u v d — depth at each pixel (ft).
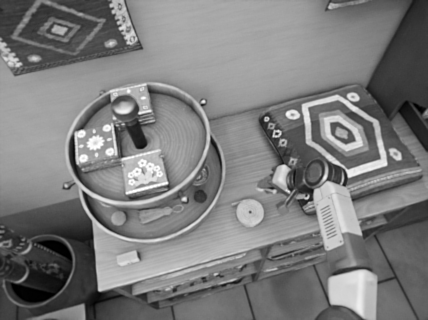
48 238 4.861
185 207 2.996
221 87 3.558
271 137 3.575
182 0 2.568
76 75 2.915
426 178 3.666
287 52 3.365
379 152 3.221
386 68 3.800
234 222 3.352
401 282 5.773
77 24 2.196
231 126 3.931
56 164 3.963
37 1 1.997
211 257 3.189
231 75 3.438
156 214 2.916
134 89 2.738
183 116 2.807
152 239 2.755
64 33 2.229
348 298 1.890
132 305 5.727
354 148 3.258
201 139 2.688
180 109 2.845
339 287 1.949
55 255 4.604
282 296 5.722
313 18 3.071
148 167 2.450
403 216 5.089
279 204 2.589
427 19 3.078
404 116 4.041
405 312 5.541
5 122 3.169
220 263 4.019
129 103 2.213
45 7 2.039
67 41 2.292
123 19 2.296
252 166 3.660
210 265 3.974
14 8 1.997
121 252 3.239
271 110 3.651
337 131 3.398
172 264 3.168
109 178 2.539
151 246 3.259
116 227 2.924
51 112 3.216
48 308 4.599
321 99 3.616
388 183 3.211
